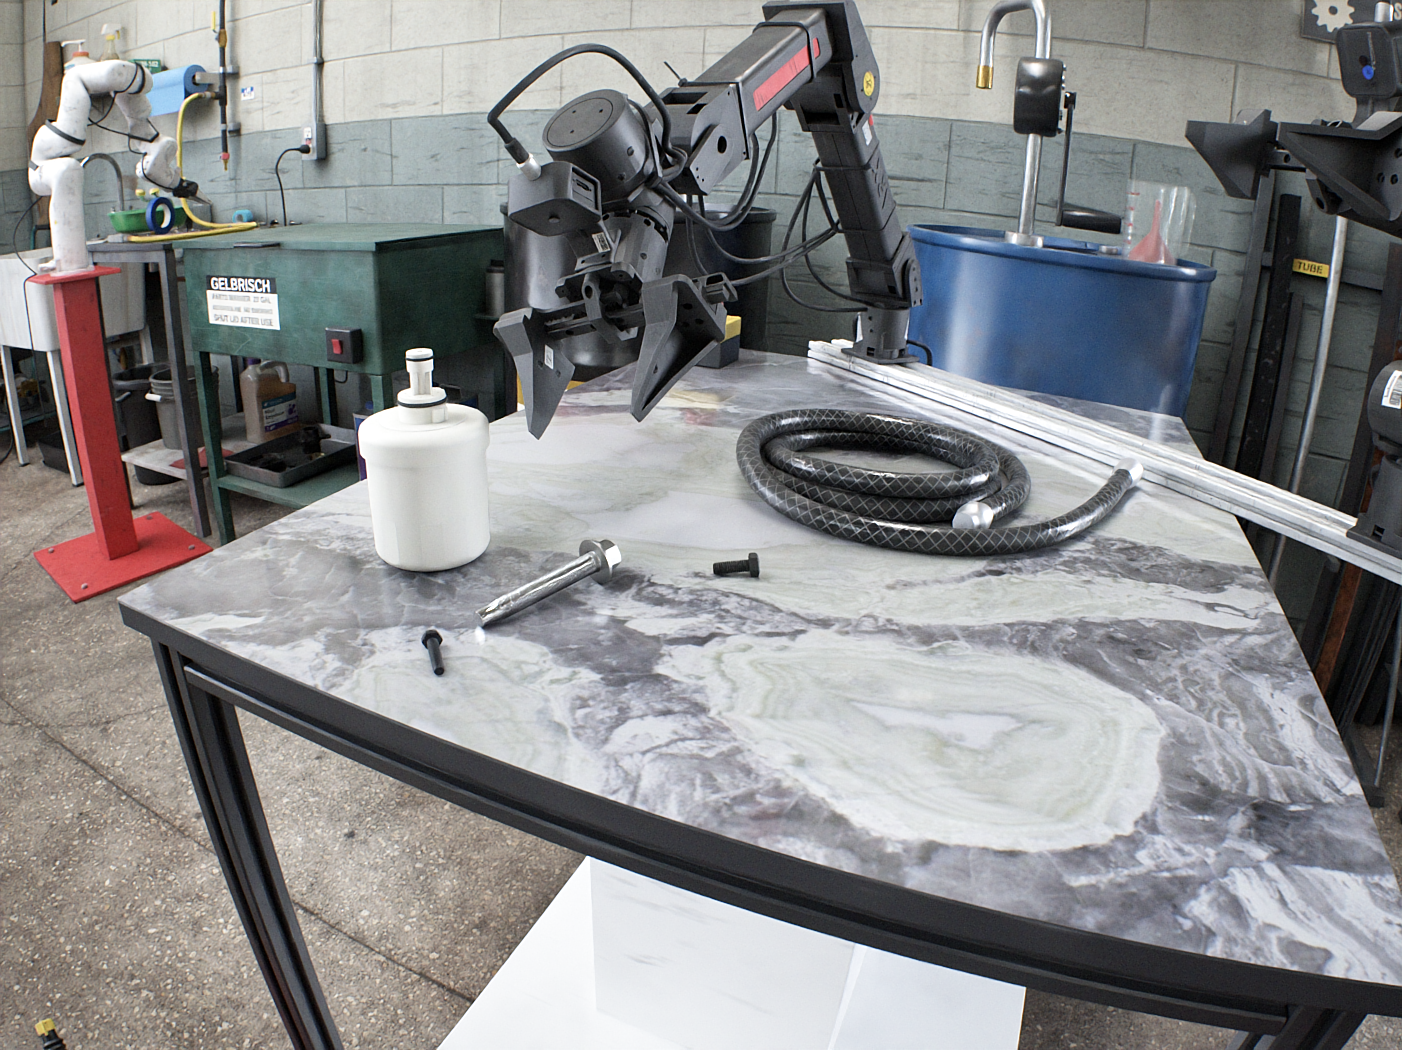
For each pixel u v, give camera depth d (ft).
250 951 3.598
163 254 6.842
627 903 2.467
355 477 7.633
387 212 8.011
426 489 1.539
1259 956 0.791
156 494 8.920
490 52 6.985
